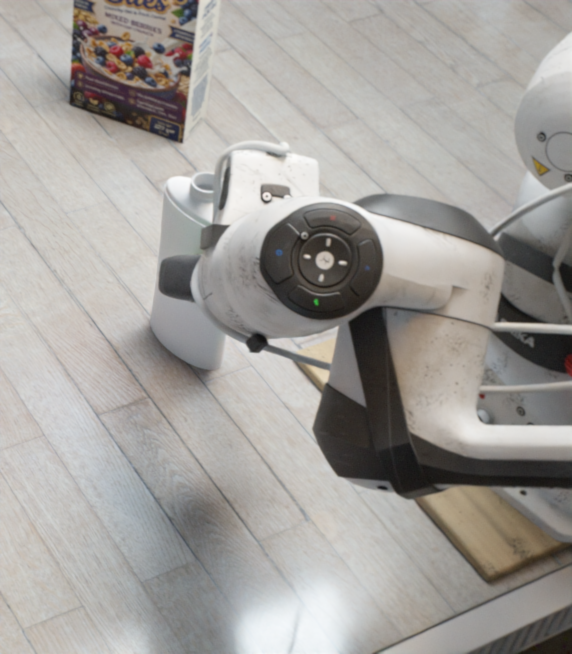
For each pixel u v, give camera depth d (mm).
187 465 1137
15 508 1106
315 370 1197
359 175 1406
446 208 840
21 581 1056
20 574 1061
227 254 864
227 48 1569
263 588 1051
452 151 1434
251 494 1115
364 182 1398
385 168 1414
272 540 1083
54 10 1625
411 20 1612
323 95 1504
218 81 1523
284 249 795
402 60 1553
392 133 1456
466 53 1564
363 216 791
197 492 1117
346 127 1463
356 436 840
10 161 1422
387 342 833
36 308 1268
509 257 1018
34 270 1305
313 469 1134
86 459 1142
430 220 831
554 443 796
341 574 1060
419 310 827
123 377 1207
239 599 1044
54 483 1124
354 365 850
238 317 904
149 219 1357
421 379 828
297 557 1071
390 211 834
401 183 1397
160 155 1429
